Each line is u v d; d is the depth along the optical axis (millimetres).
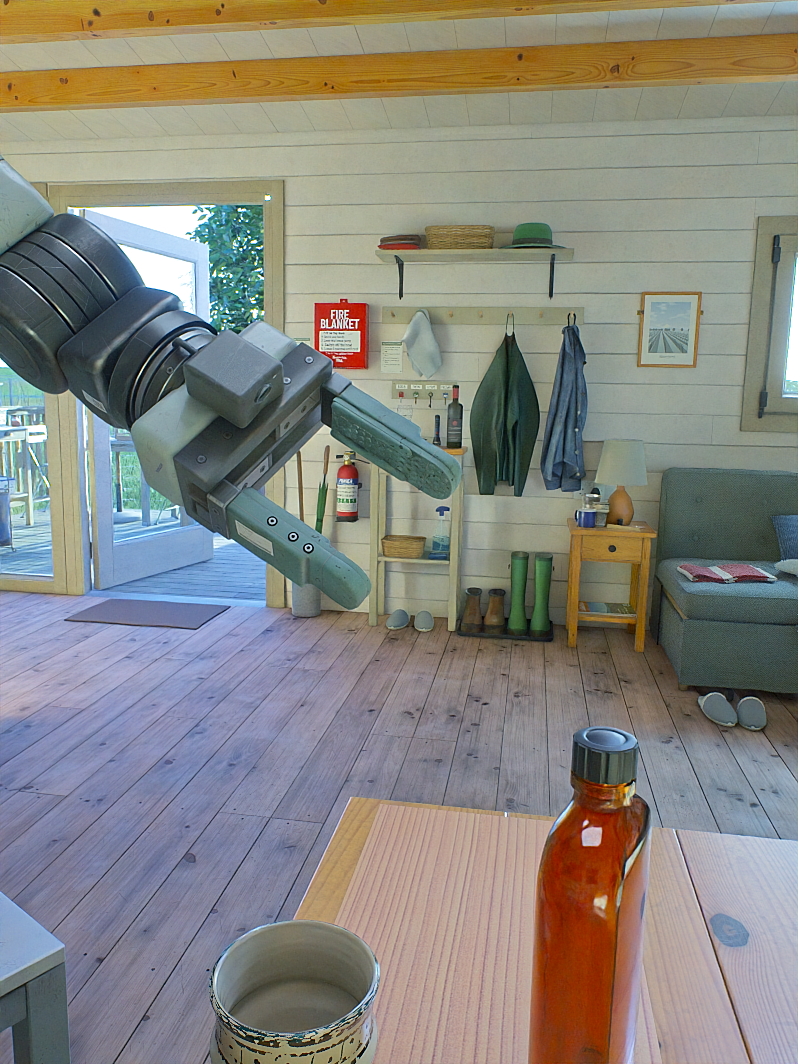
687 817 2236
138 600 4437
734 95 3480
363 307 3985
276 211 4051
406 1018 496
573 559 3703
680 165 3733
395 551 4000
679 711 3009
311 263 4079
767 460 3868
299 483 3988
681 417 3902
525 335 3962
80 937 1693
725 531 3718
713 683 3108
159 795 2301
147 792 2317
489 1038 481
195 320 405
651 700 3115
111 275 420
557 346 3945
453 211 3928
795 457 3845
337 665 3450
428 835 705
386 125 3882
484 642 3823
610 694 3172
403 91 3280
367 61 3276
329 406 419
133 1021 1469
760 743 2739
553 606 4146
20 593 4577
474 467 4104
